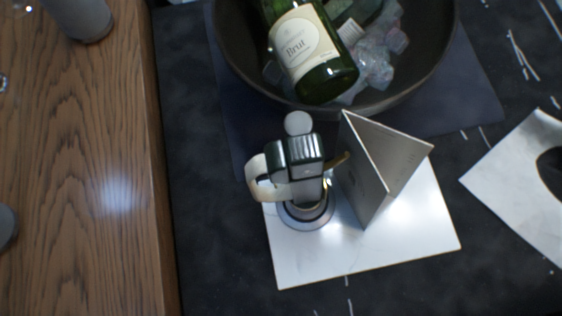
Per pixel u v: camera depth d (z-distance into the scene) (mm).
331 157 667
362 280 598
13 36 755
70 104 643
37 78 664
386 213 625
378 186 451
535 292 581
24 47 745
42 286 543
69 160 608
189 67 748
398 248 605
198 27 780
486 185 639
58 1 588
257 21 713
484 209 628
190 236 634
